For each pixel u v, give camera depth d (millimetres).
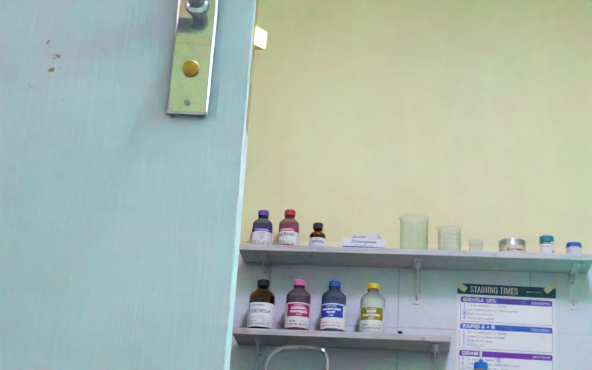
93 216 1096
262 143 3761
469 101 3754
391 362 3445
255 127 3785
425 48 3839
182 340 1049
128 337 1052
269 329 3361
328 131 3757
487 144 3692
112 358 1045
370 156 3710
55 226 1094
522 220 3588
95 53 1161
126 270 1075
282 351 3486
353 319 3504
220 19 1172
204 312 1058
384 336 3324
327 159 3720
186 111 1127
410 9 3900
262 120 3792
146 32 1169
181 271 1073
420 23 3877
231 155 1115
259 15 3941
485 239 3574
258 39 1188
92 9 1180
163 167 1113
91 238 1088
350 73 3828
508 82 3768
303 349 3240
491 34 3838
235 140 1121
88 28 1172
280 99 3815
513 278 3510
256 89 3836
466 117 3733
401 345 3382
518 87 3758
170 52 1159
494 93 3758
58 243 1087
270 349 3491
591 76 3752
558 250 3540
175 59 1148
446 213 3616
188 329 1053
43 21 1177
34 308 1064
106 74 1152
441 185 3654
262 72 3856
